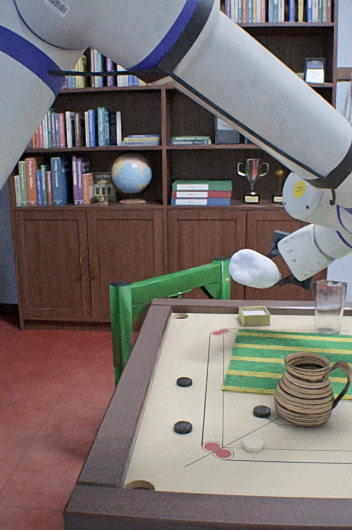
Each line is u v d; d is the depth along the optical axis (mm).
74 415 2138
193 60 534
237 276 1033
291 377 827
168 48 511
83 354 2741
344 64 2772
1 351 2787
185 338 1207
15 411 2169
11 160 612
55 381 2440
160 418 867
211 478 708
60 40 549
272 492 675
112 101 2961
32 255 2966
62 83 630
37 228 2920
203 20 506
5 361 2662
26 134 613
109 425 807
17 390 2353
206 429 831
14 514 1552
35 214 2894
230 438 804
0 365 2615
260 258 1028
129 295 1625
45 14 499
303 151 641
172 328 1270
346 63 2770
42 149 2793
